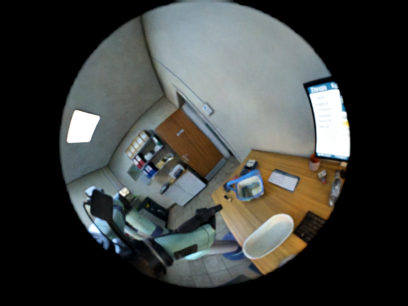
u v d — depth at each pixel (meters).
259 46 0.126
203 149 2.121
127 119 1.447
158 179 2.097
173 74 0.772
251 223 0.288
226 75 0.396
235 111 0.616
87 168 0.585
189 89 0.839
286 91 0.204
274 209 0.259
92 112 0.416
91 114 0.405
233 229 0.322
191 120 2.069
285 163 0.405
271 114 0.370
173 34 0.224
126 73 0.582
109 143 1.264
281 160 0.450
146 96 1.452
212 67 0.405
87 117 0.338
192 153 2.036
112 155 1.640
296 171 0.295
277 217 0.186
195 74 0.569
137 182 1.916
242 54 0.216
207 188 1.965
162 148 1.996
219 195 0.667
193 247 0.058
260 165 0.591
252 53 0.180
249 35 0.100
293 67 0.094
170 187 1.779
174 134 1.901
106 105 0.649
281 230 0.126
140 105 1.519
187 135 1.996
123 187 1.705
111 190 1.181
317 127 0.094
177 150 1.925
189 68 0.540
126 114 1.301
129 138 1.816
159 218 1.596
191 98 1.022
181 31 0.190
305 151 0.266
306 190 0.165
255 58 0.194
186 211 1.684
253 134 0.646
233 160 2.134
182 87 0.932
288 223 0.119
